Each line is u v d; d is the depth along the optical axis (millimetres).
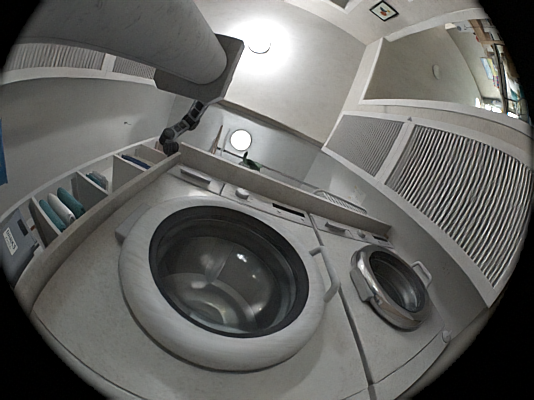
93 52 517
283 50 1995
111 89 951
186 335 133
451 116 570
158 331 123
